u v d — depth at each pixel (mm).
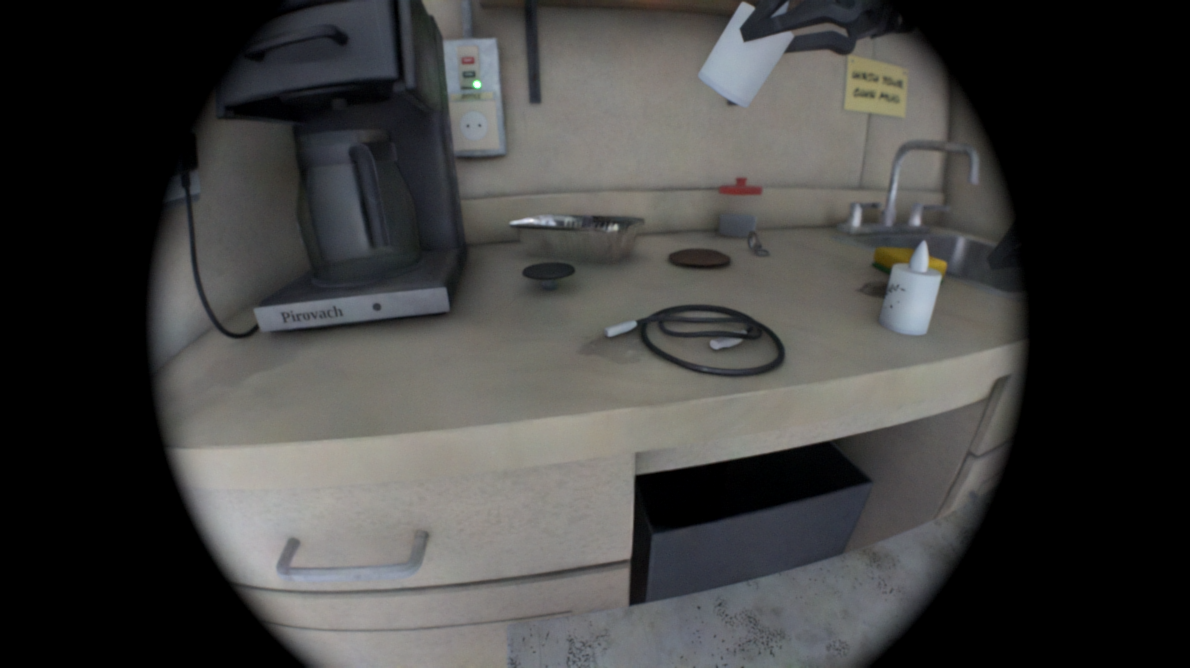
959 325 352
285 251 579
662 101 748
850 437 644
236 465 221
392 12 290
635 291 474
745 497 928
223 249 435
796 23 207
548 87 707
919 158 880
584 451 259
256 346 356
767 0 213
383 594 319
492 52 631
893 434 550
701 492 1039
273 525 269
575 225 701
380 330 384
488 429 240
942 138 868
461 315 416
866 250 660
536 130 733
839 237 759
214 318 333
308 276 436
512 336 362
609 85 722
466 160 733
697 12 681
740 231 751
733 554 534
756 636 222
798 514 524
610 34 686
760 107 780
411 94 348
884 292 449
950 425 451
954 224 901
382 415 251
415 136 476
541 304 441
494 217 765
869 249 658
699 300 438
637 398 263
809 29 728
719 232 792
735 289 470
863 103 801
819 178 861
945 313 382
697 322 378
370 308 381
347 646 342
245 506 259
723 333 316
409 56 312
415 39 318
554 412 251
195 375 300
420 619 338
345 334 378
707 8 658
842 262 582
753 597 247
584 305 434
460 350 338
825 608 233
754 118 787
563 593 350
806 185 863
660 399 261
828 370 287
